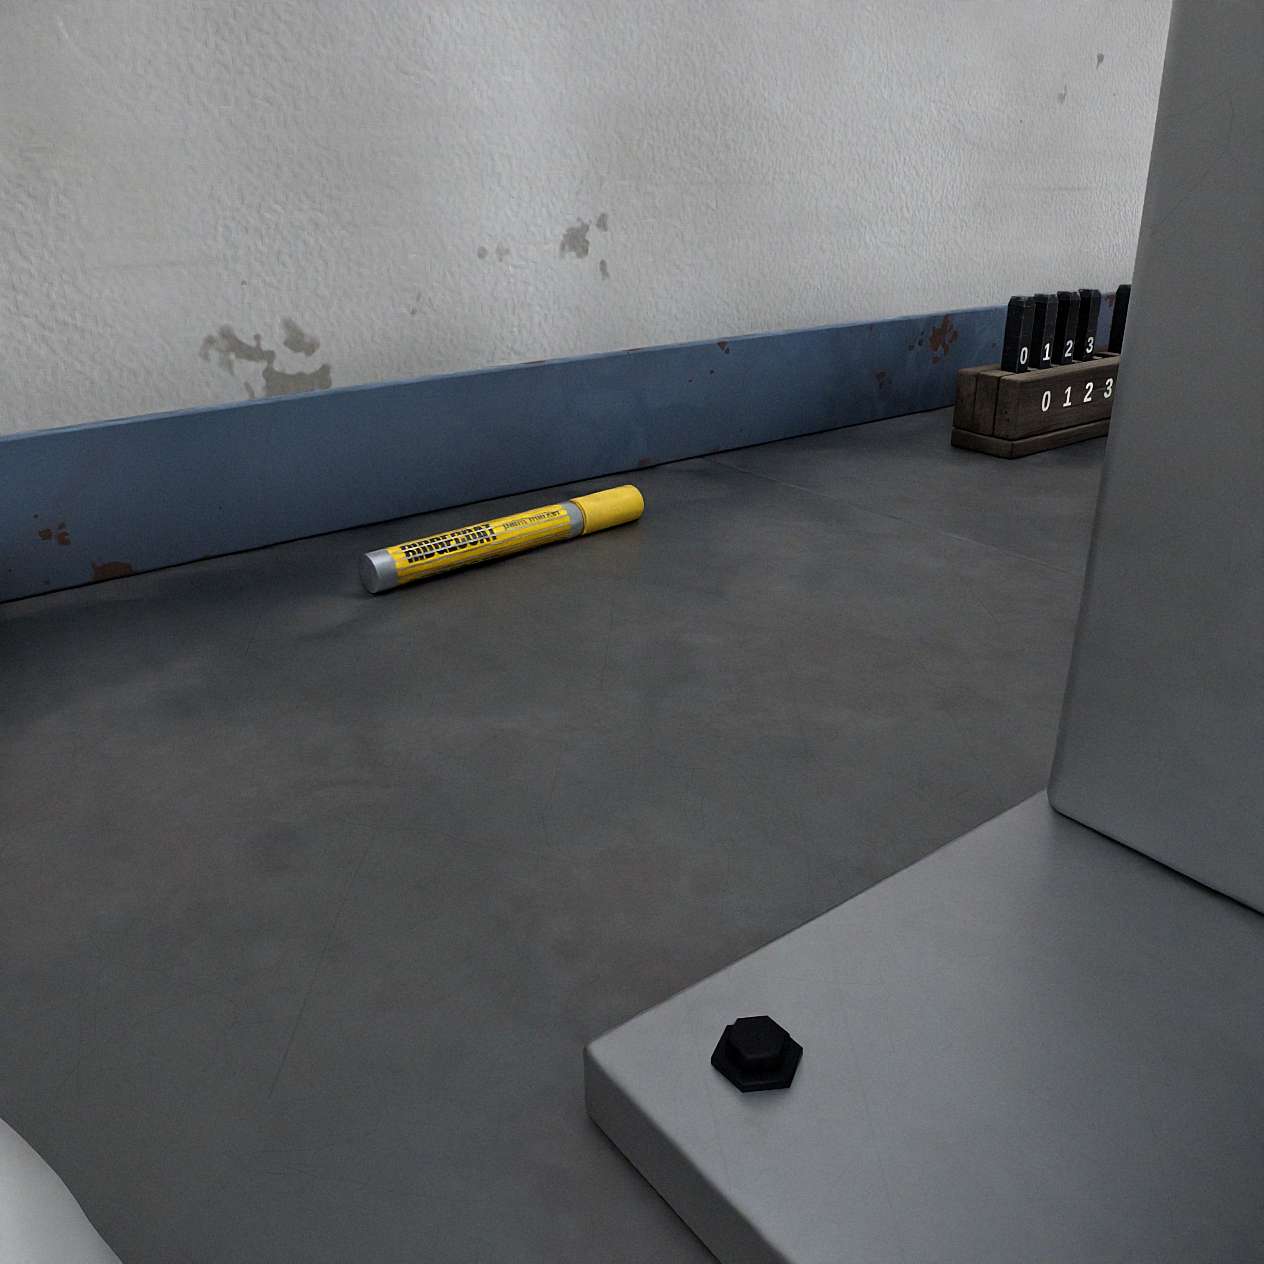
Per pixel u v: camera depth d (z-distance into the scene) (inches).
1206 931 7.45
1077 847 8.41
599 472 20.72
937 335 25.41
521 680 12.68
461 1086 7.07
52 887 9.05
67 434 14.88
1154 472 7.37
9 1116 6.80
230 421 16.20
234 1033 7.51
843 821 9.91
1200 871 7.82
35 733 11.57
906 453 22.35
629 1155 6.42
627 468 21.10
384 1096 6.99
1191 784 7.71
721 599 14.97
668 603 14.85
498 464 19.31
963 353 26.21
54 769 10.86
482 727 11.64
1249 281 6.54
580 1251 5.96
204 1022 7.60
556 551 16.88
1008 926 7.55
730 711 11.92
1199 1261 5.15
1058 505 18.93
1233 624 7.17
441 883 9.11
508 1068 7.22
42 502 14.97
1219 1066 6.31
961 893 7.91
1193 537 7.25
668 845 9.59
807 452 22.47
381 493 18.11
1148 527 7.50
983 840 8.52
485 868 9.30
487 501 19.41
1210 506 7.10
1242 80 6.26
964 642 13.56
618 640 13.72
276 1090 7.03
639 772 10.75
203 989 7.92
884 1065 6.39
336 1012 7.70
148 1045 7.39
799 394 23.28
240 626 14.25
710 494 19.68
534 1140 6.67
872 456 22.14
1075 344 23.30
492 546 16.18
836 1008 6.84
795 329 22.69
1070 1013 6.75
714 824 9.89
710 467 21.42
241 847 9.60
